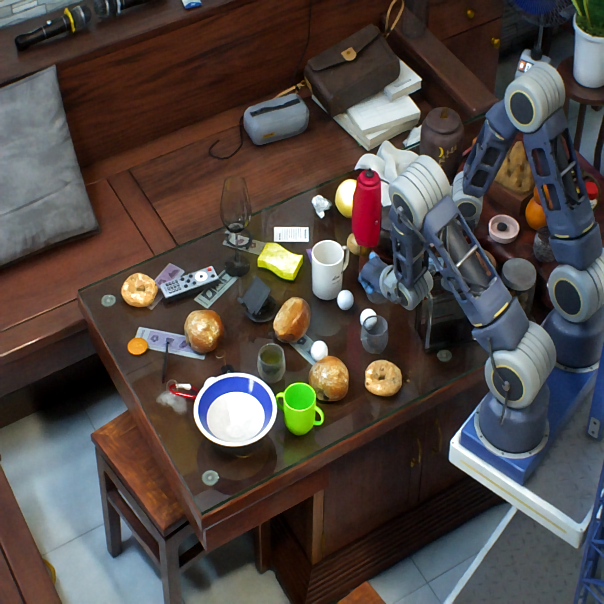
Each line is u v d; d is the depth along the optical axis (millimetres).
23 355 3381
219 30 3875
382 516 3372
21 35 3630
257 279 3176
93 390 3807
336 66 3954
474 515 3484
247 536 3465
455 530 3487
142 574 3380
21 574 2893
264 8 3927
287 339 3093
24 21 3747
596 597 2501
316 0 4024
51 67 3591
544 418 2600
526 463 2601
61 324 3417
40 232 3517
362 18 4169
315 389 3000
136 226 3686
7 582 2879
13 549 2938
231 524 2894
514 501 2631
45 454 3644
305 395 2944
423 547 3448
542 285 3198
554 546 3225
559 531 2580
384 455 3233
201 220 3703
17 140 3466
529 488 2610
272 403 2906
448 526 3449
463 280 2498
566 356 2761
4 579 2884
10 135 3459
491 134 2697
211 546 2895
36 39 3643
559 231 2656
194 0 3811
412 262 2684
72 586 3353
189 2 3804
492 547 3221
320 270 3178
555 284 2710
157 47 3781
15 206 3466
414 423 3233
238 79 4013
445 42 4316
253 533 3317
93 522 3489
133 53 3745
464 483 3494
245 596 3339
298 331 3083
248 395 2955
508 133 2666
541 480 2624
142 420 3014
